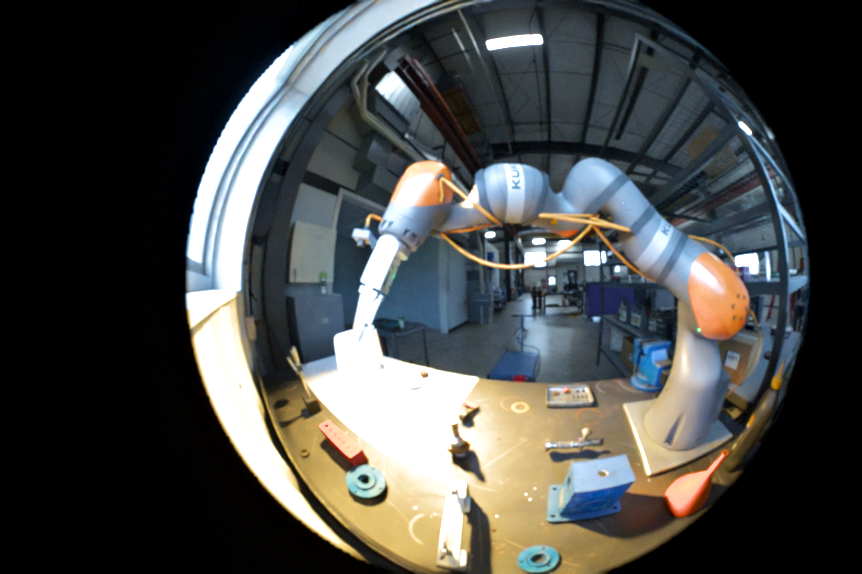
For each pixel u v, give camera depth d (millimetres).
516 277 18475
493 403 543
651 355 463
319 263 1249
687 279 211
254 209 217
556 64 2341
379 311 5477
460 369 2452
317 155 1018
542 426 404
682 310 270
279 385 251
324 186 1269
